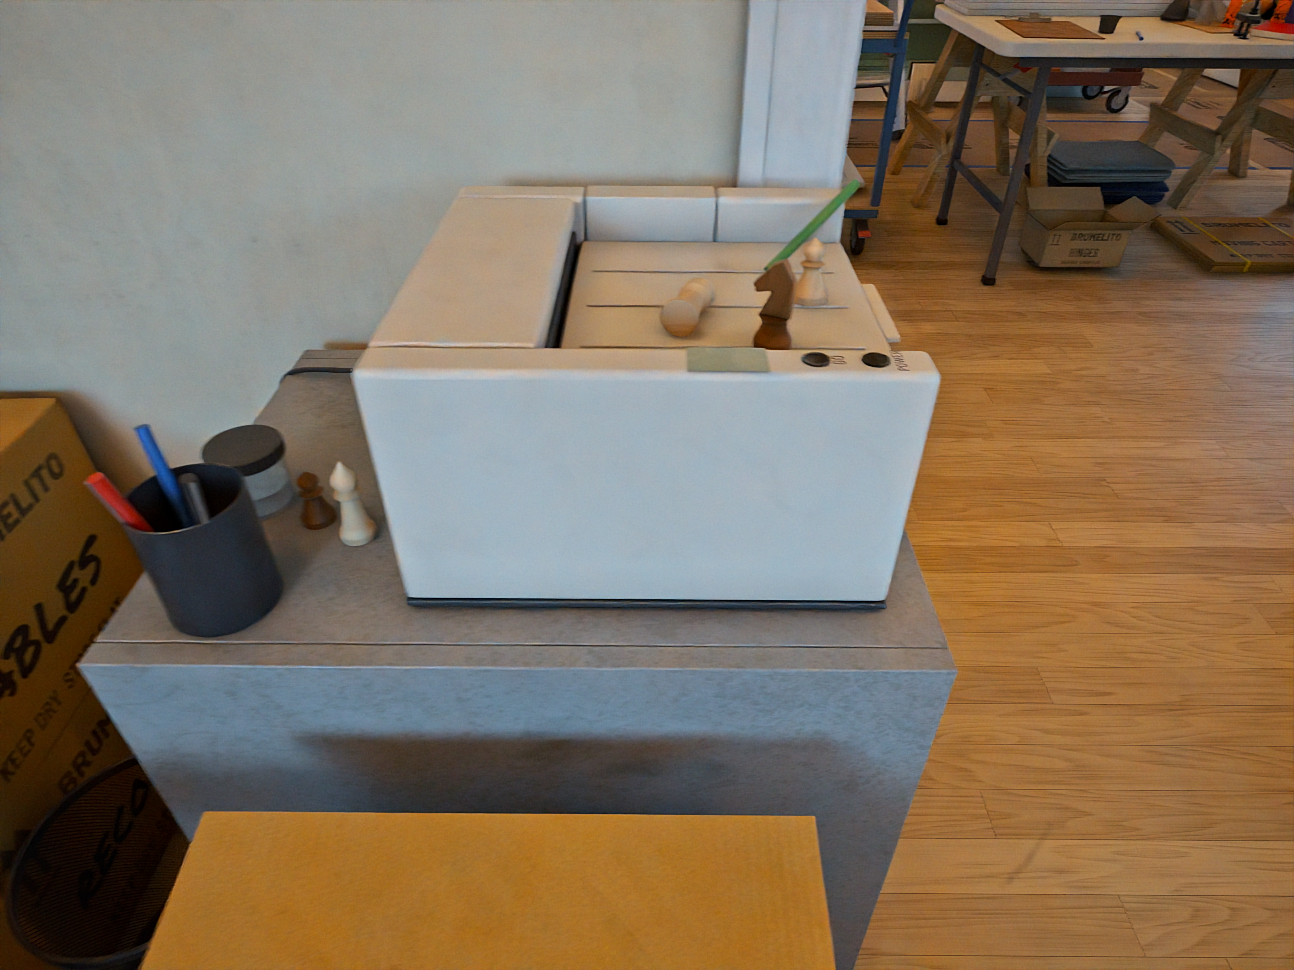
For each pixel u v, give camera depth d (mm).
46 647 967
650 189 770
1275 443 2071
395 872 520
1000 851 1213
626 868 522
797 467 536
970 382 2306
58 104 823
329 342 982
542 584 602
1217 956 1098
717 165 855
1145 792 1291
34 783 950
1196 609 1609
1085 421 2148
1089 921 1134
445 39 786
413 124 832
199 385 1019
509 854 528
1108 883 1176
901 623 611
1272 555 1735
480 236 672
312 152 849
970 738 1369
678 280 702
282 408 846
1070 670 1486
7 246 912
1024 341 2505
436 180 866
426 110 824
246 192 875
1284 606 1616
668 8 769
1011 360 2409
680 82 807
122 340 982
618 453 530
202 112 826
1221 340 2516
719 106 821
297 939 492
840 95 803
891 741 625
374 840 534
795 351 517
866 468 537
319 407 848
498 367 499
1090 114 4766
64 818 960
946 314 2651
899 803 676
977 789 1294
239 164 857
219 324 969
